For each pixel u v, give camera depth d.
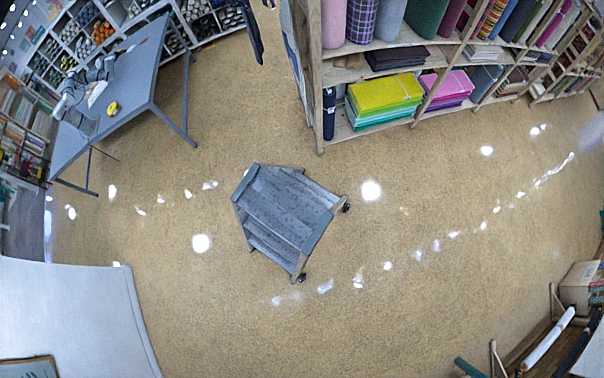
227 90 2.072
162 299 1.576
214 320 1.521
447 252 1.542
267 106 1.978
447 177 1.699
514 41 0.852
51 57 1.005
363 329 1.447
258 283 1.589
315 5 0.593
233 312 1.536
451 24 0.760
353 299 1.516
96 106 1.262
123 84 1.272
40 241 1.821
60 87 1.416
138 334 1.377
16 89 1.187
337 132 1.697
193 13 1.760
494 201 1.606
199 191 1.810
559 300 1.164
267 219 0.950
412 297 1.480
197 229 1.725
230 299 1.564
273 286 1.578
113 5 1.212
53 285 0.695
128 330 1.281
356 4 0.653
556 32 0.677
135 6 1.315
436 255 1.546
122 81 1.287
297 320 1.500
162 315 1.536
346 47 0.846
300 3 0.712
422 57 0.978
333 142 1.679
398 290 1.505
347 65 1.044
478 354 1.248
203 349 1.451
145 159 1.949
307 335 1.464
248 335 1.481
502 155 1.710
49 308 0.577
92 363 0.718
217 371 1.392
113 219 1.805
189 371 1.386
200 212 1.761
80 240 1.770
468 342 1.303
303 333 1.470
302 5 0.696
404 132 1.828
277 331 1.483
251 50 2.209
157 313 1.540
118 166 1.969
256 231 1.162
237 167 1.840
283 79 2.052
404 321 1.434
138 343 1.317
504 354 1.184
